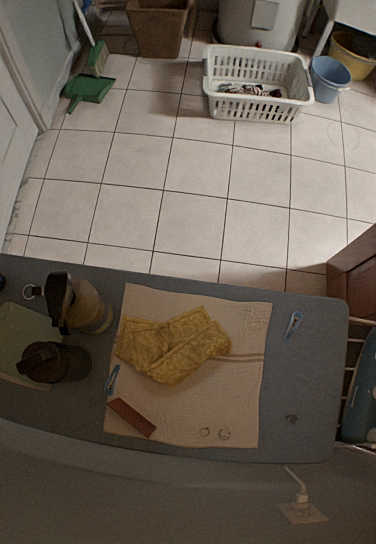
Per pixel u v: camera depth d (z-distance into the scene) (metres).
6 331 0.756
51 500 0.471
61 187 1.811
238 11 1.698
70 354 0.601
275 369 0.763
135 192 1.809
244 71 2.025
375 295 1.203
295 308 0.796
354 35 1.820
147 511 0.515
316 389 0.753
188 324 0.778
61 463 0.690
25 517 0.370
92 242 1.743
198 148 1.877
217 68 1.905
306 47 2.114
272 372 0.761
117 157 1.856
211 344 0.742
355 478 0.743
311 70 1.824
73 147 1.869
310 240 1.767
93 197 1.799
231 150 1.879
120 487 0.618
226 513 0.540
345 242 1.770
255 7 1.593
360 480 0.718
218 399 0.746
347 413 0.734
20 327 0.758
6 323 0.762
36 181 1.818
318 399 0.747
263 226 1.779
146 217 1.778
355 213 1.811
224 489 0.685
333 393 0.750
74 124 1.907
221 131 1.907
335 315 0.793
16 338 0.753
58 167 1.839
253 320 0.787
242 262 1.734
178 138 1.892
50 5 1.433
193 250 1.742
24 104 1.638
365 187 1.851
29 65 1.497
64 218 1.770
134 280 0.804
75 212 1.778
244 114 1.851
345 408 0.751
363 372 0.739
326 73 1.936
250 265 1.730
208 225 1.774
